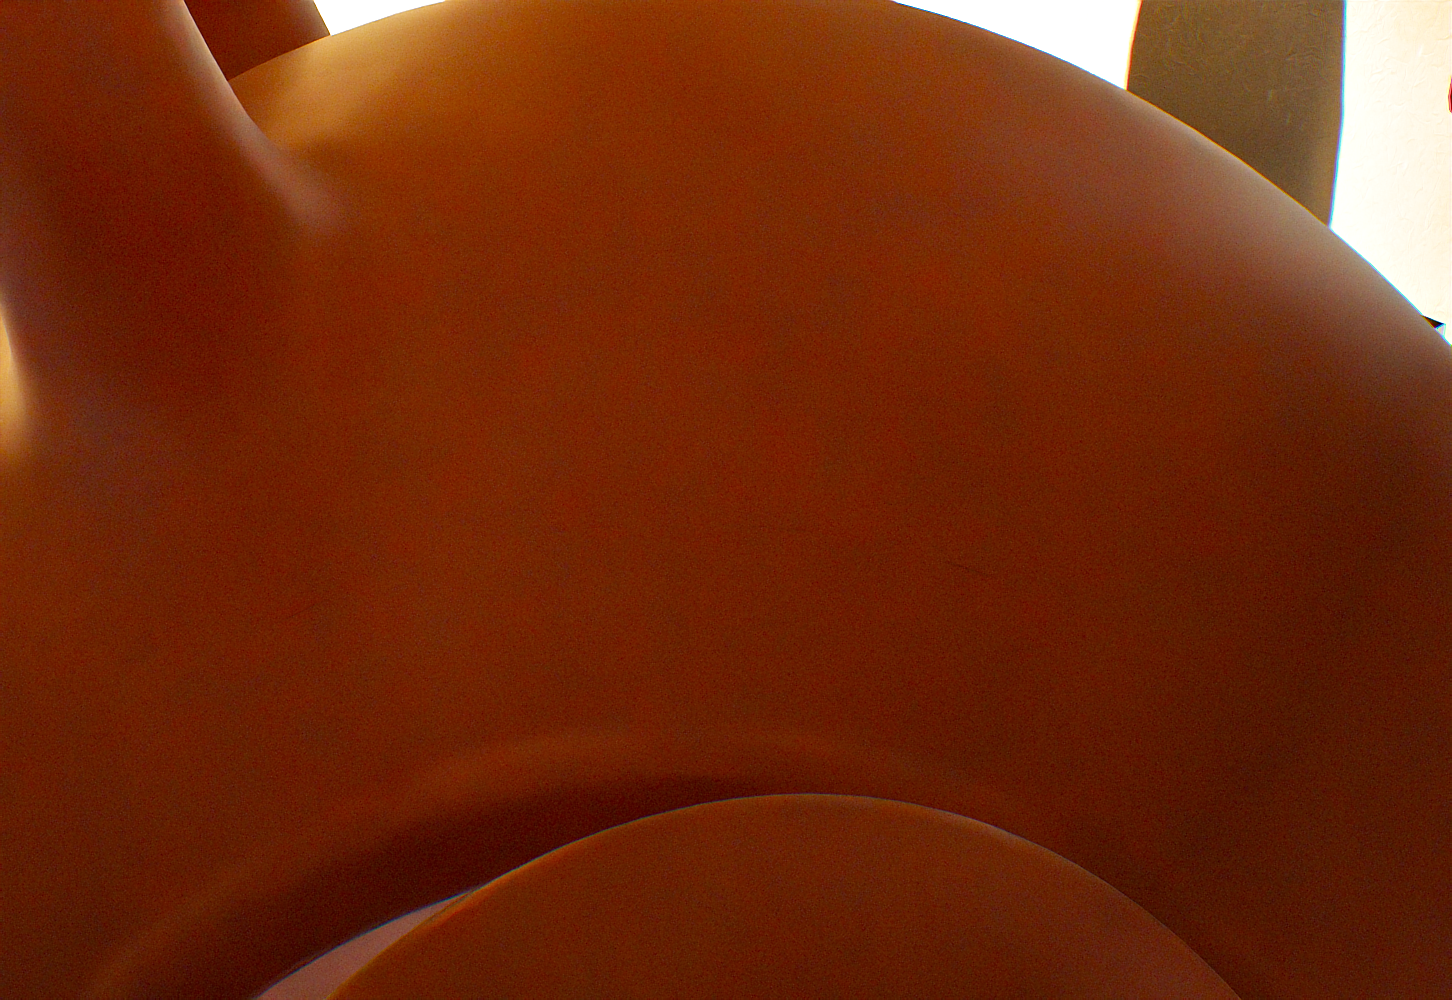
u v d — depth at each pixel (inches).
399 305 4.92
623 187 5.02
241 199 4.82
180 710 4.74
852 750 4.56
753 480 4.74
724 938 4.01
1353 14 18.27
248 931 4.57
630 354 4.85
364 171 5.08
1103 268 5.03
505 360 4.86
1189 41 17.79
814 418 4.79
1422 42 18.52
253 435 4.83
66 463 4.91
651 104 5.14
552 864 3.97
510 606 4.67
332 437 4.83
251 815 4.64
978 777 4.57
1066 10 17.41
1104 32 17.54
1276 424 4.98
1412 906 4.73
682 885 4.01
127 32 4.66
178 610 4.80
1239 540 4.85
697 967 3.99
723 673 4.61
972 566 4.71
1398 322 5.32
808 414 4.80
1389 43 18.42
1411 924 4.72
